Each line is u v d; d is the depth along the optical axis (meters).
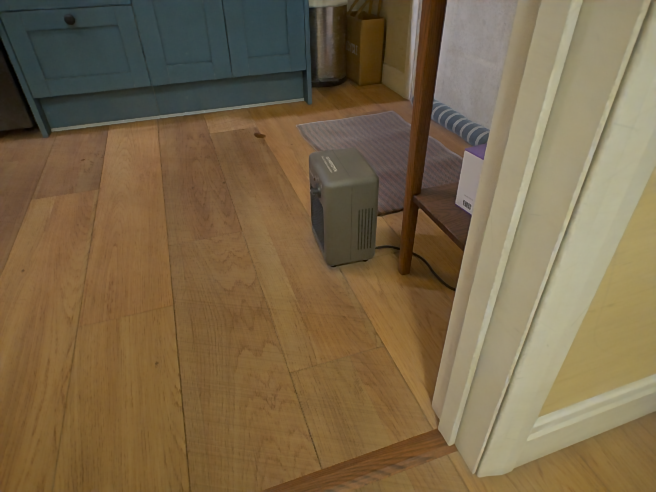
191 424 0.724
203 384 0.786
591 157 0.352
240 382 0.789
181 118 1.872
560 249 0.405
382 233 1.165
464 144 1.624
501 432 0.580
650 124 0.333
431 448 0.683
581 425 0.654
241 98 1.944
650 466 0.661
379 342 0.862
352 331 0.886
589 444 0.690
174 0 1.610
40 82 1.608
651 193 0.408
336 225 0.965
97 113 1.786
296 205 1.284
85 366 0.821
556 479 0.647
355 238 1.001
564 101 0.361
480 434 0.606
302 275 1.029
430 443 0.690
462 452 0.670
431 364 0.818
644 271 0.486
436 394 0.716
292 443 0.695
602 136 0.340
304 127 1.754
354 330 0.888
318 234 1.075
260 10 1.722
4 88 1.591
